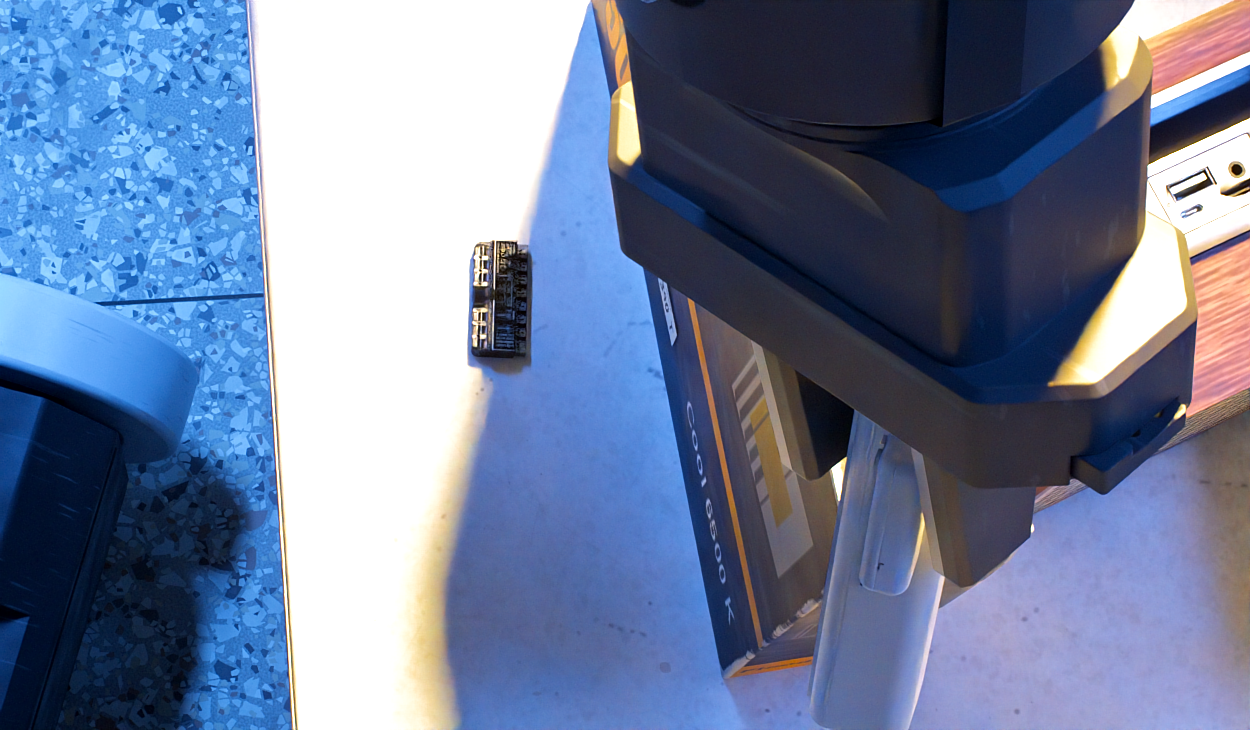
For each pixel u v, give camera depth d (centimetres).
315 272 81.7
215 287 159.6
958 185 42.3
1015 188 42.5
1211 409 75.7
